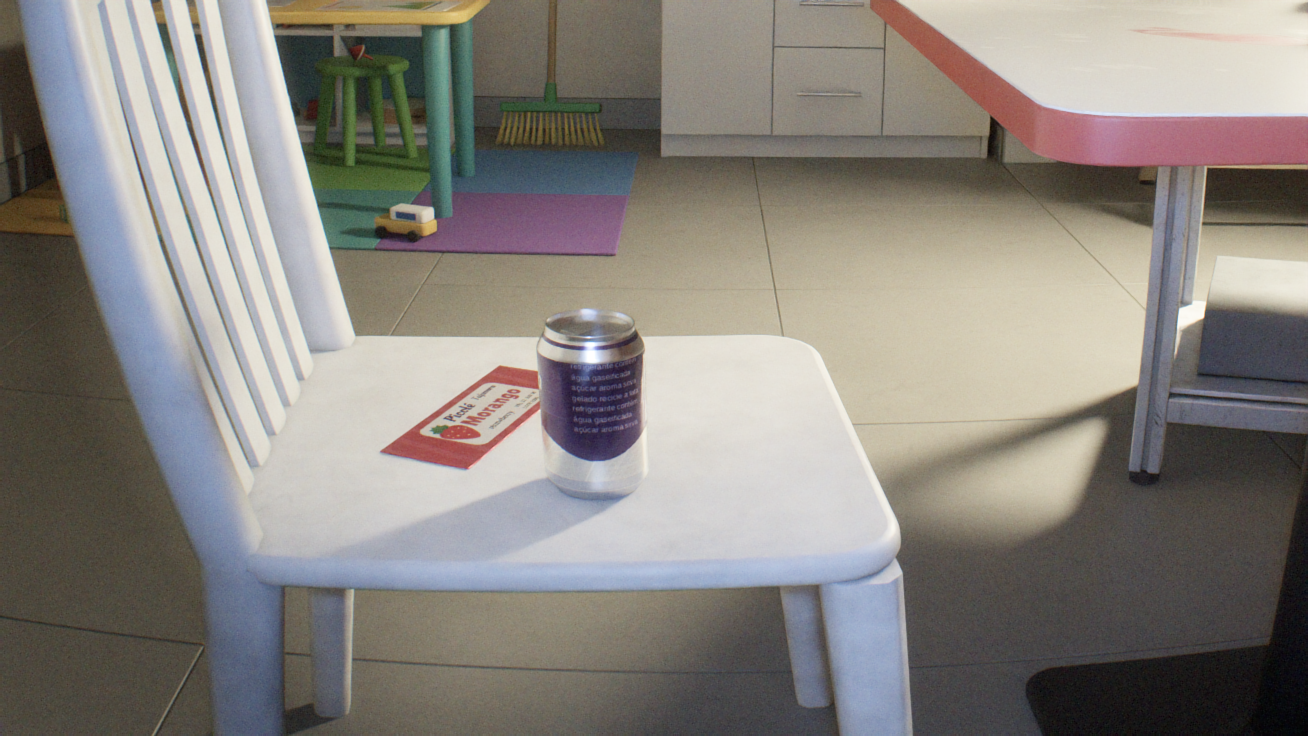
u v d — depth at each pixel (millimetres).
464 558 716
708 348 1100
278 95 1005
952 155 3829
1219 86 684
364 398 937
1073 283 2663
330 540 717
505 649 1262
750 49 3672
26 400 1714
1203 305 2081
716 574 736
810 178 3513
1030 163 3778
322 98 3441
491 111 3996
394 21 2786
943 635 1350
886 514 812
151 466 1573
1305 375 1739
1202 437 1900
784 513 807
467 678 1198
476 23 3957
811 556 753
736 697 1211
